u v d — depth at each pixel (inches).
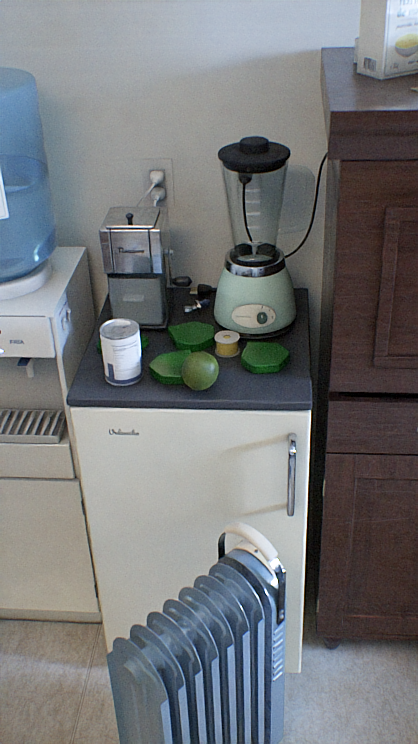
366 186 53.91
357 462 66.43
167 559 70.75
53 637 84.29
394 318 59.02
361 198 54.39
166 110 70.20
